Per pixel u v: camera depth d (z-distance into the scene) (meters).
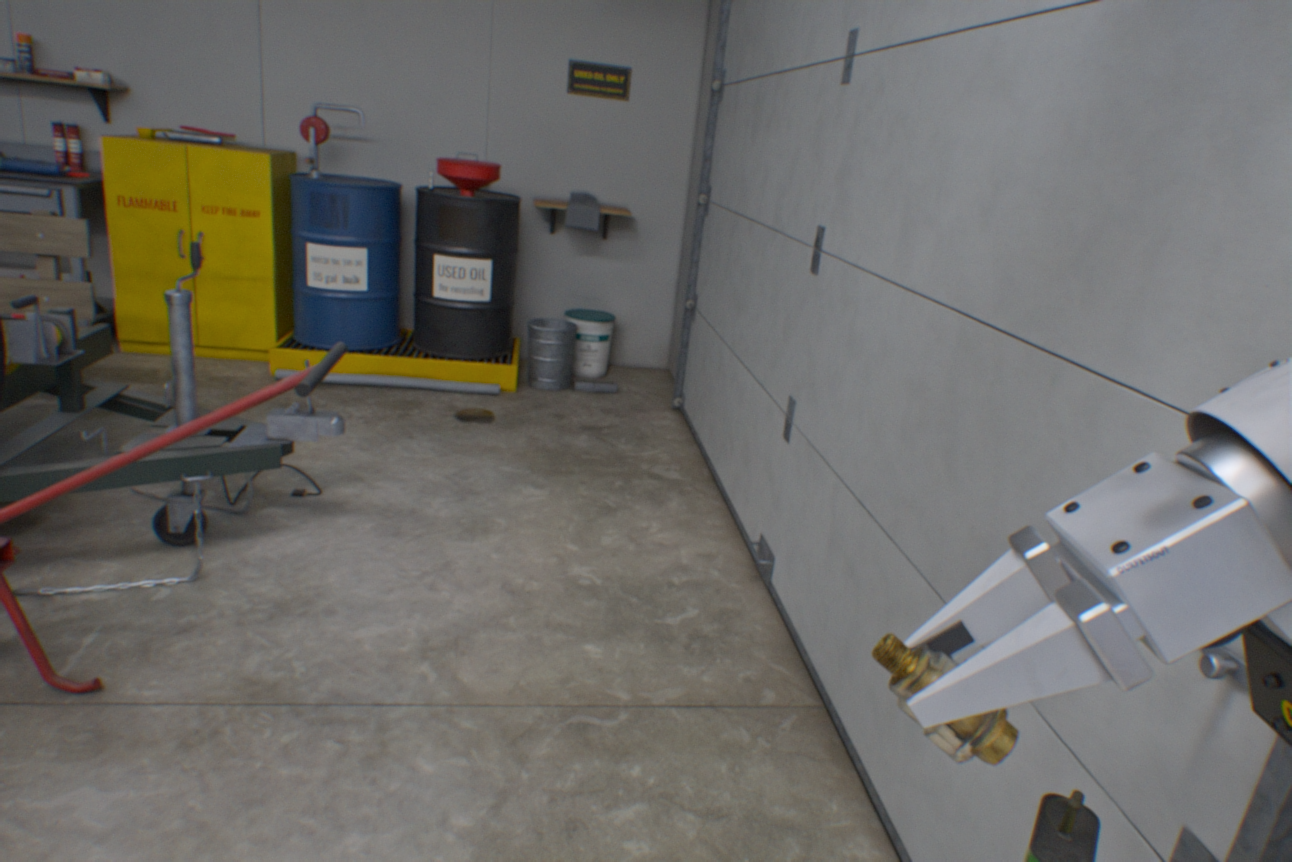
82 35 4.436
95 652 2.161
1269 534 0.274
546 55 4.773
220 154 4.276
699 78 4.926
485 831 1.757
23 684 2.020
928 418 1.793
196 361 4.531
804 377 2.611
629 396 4.820
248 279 4.489
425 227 4.453
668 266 5.260
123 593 2.421
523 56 4.759
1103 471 1.243
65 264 4.782
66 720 1.924
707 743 2.093
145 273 4.410
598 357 5.059
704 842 1.794
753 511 3.081
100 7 4.407
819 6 2.693
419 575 2.698
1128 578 0.280
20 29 4.390
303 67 4.625
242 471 2.547
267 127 4.697
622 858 1.730
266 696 2.075
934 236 1.818
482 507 3.223
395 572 2.699
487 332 4.629
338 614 2.442
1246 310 1.012
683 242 5.212
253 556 2.694
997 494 1.516
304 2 4.526
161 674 2.109
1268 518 0.278
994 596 0.339
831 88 2.532
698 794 1.925
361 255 4.394
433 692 2.160
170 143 4.232
